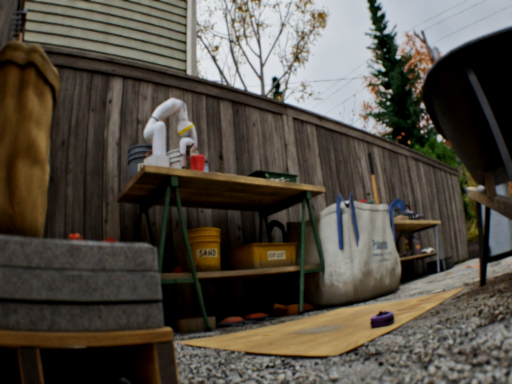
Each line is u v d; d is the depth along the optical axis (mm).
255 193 2513
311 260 2713
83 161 2248
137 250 534
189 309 2532
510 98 889
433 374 457
